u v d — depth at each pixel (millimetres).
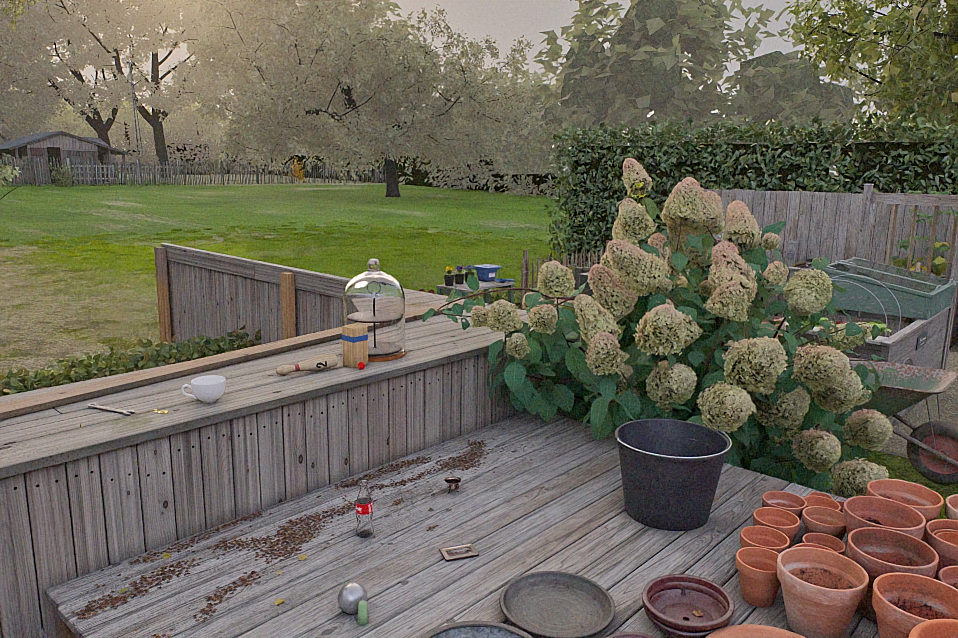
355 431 2597
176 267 5927
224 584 1916
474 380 3041
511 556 2077
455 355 2893
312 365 2586
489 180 40301
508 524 2276
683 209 3154
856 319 5808
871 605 1779
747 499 2463
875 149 10058
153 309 8666
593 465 2731
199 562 2020
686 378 2615
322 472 2514
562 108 36415
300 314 4925
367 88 29820
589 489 2523
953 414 5591
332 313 4700
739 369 2567
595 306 2832
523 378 2833
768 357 2464
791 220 9241
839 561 1795
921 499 2202
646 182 3667
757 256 3242
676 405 2681
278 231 17273
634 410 2740
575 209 13585
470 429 3069
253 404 2242
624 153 12545
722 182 11471
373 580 1945
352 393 2561
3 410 2077
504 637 1616
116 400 2262
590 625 1750
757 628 1688
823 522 2156
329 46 25925
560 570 2007
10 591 1826
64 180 32821
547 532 2218
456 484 2470
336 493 2463
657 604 1827
